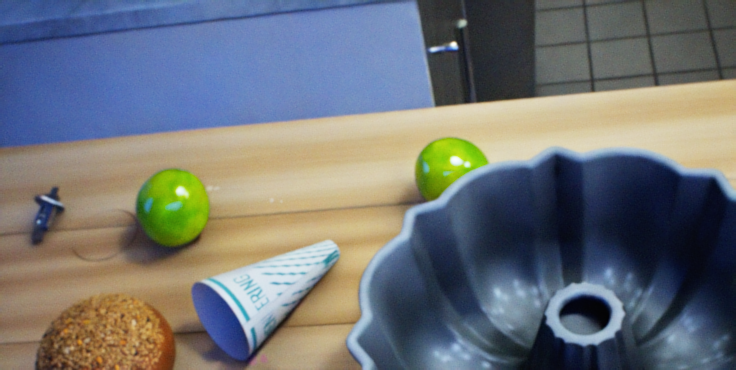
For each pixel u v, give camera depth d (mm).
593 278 620
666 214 577
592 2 2549
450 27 1628
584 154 570
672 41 2402
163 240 688
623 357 507
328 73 1267
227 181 752
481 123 748
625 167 574
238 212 729
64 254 731
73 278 714
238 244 708
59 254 732
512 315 620
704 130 705
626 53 2402
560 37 2481
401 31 1207
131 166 782
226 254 704
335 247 672
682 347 589
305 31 1213
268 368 634
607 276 621
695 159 689
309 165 749
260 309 614
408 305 580
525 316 620
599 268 621
